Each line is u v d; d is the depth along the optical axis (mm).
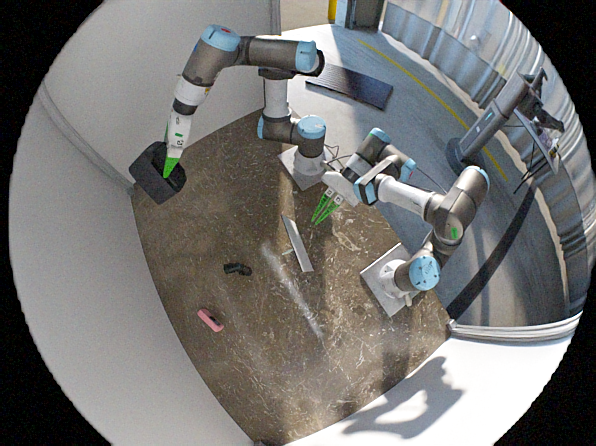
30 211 172
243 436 466
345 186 592
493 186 1652
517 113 1122
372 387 562
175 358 517
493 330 405
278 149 857
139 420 205
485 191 339
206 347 606
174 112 319
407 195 412
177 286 673
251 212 766
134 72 437
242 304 661
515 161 1802
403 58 2349
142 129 642
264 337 626
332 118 1844
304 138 646
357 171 569
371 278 682
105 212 549
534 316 1162
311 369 591
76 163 428
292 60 300
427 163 1703
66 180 359
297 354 608
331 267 704
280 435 493
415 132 1822
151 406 278
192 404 417
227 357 598
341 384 570
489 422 136
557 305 1124
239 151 856
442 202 336
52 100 219
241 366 589
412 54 2433
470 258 1417
